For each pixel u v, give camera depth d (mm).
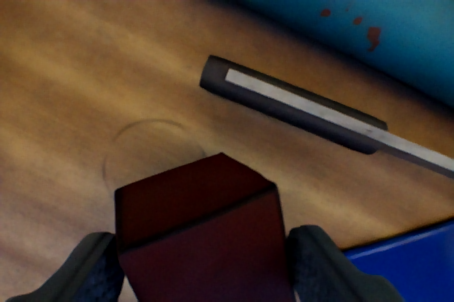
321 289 73
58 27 158
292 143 174
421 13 117
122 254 66
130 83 163
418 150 137
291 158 175
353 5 120
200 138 169
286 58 169
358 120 134
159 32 162
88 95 162
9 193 163
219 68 129
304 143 174
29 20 156
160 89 165
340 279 68
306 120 135
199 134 169
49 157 163
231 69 127
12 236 165
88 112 163
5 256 166
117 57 161
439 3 115
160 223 75
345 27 129
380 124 137
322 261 76
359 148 141
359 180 179
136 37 161
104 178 166
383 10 119
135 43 162
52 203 165
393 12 118
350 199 180
